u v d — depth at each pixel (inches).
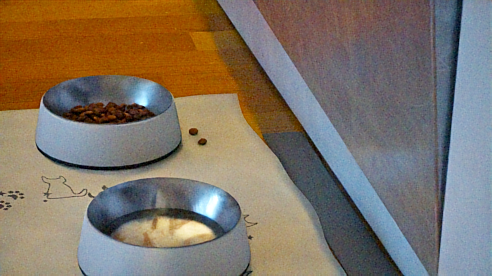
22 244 48.11
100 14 70.65
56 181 52.34
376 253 48.23
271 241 48.77
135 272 44.64
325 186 52.97
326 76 42.93
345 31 39.52
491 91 29.47
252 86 62.24
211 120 58.37
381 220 48.51
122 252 44.67
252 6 64.95
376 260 47.77
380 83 36.52
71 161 53.73
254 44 65.11
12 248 47.83
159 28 68.95
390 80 35.48
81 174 53.13
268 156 54.78
